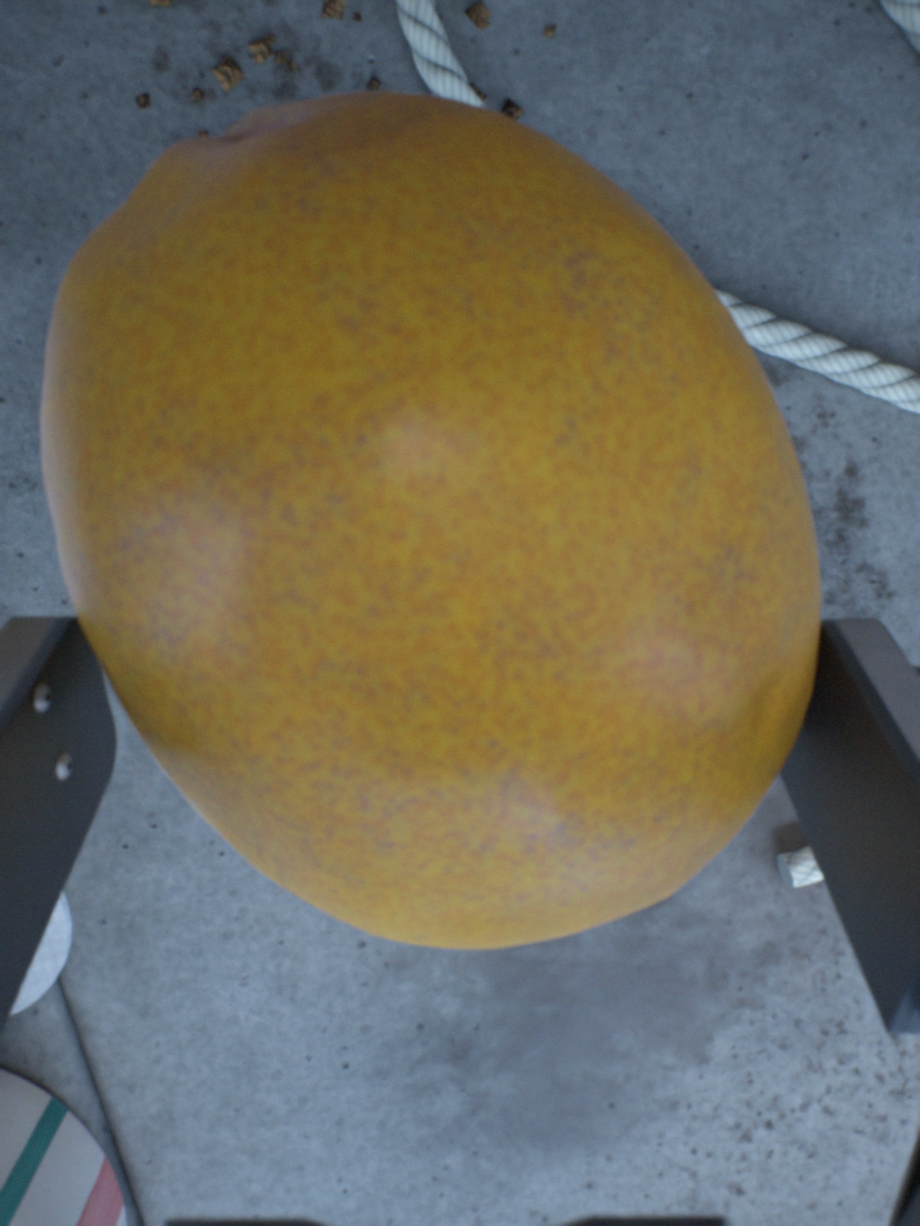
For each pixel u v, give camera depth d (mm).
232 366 71
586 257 75
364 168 75
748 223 238
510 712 73
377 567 70
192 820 234
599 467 72
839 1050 258
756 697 84
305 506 70
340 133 79
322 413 69
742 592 80
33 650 95
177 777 92
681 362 77
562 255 75
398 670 72
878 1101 261
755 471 81
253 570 72
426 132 78
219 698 77
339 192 73
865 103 239
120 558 77
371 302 70
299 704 75
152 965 236
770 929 253
